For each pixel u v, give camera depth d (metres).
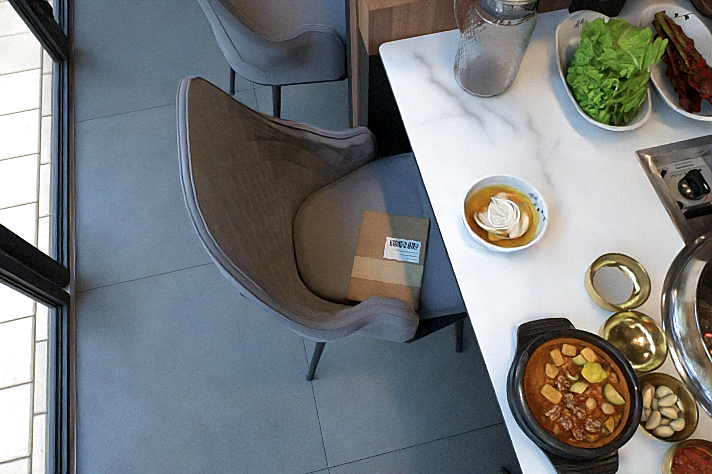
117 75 1.901
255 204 0.890
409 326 0.971
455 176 0.854
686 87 0.892
